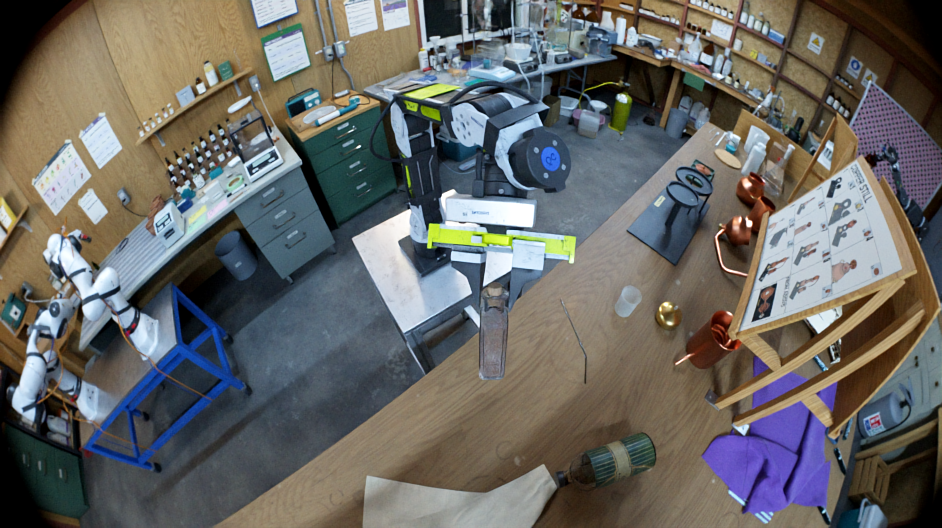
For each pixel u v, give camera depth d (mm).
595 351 611
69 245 482
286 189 1386
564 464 476
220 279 1835
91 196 792
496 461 487
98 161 755
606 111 3214
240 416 1253
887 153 732
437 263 825
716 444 449
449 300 774
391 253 870
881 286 148
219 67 1084
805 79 1593
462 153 2465
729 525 336
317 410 1328
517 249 380
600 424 518
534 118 344
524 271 383
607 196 2240
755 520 323
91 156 697
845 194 294
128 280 892
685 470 435
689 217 846
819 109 1597
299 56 1464
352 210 2057
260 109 1521
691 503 389
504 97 353
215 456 1080
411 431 521
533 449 498
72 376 487
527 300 691
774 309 339
